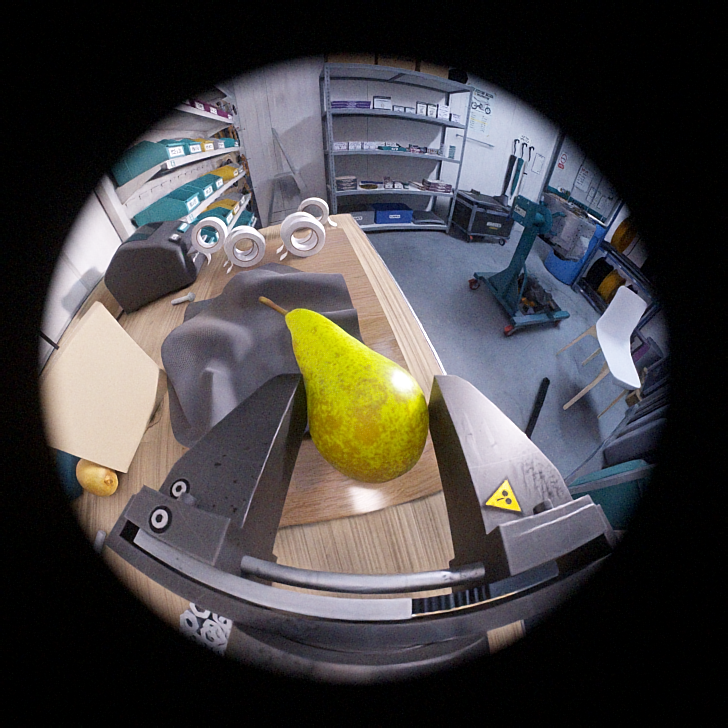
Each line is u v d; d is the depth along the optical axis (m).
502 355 1.341
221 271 0.320
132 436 0.155
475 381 1.241
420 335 0.234
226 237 0.284
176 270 0.272
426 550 0.127
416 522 0.140
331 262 0.311
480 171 1.916
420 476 0.158
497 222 1.967
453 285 1.732
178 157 0.272
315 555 0.127
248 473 0.057
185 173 0.516
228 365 0.212
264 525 0.054
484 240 2.324
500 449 0.061
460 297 1.648
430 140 1.585
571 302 1.748
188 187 0.406
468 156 1.740
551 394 1.166
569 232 0.771
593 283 1.583
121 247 0.190
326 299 0.252
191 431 0.172
